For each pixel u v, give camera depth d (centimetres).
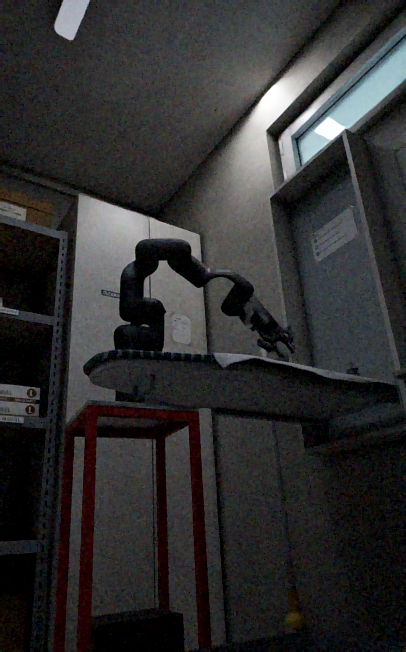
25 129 252.6
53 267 243.6
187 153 275.2
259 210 224.7
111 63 221.0
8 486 212.5
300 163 219.4
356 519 151.3
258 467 194.1
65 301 214.1
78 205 225.6
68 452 152.4
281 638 119.4
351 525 152.5
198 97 240.9
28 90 231.3
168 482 200.2
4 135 255.3
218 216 255.2
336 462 161.7
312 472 169.8
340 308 171.0
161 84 232.7
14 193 223.5
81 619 112.5
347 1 198.1
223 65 225.4
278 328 166.7
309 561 164.0
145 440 201.2
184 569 190.4
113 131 257.3
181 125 256.4
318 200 190.5
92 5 196.8
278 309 200.8
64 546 141.7
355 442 143.4
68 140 261.1
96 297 213.0
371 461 150.4
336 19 202.0
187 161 281.0
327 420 167.0
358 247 168.9
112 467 188.9
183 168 286.1
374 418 151.2
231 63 224.7
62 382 196.8
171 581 185.7
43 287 254.4
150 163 280.7
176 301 238.3
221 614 192.4
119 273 224.8
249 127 244.7
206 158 278.0
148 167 283.5
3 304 241.2
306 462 173.0
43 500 174.9
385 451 146.9
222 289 239.5
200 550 131.6
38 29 204.5
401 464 141.7
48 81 227.5
